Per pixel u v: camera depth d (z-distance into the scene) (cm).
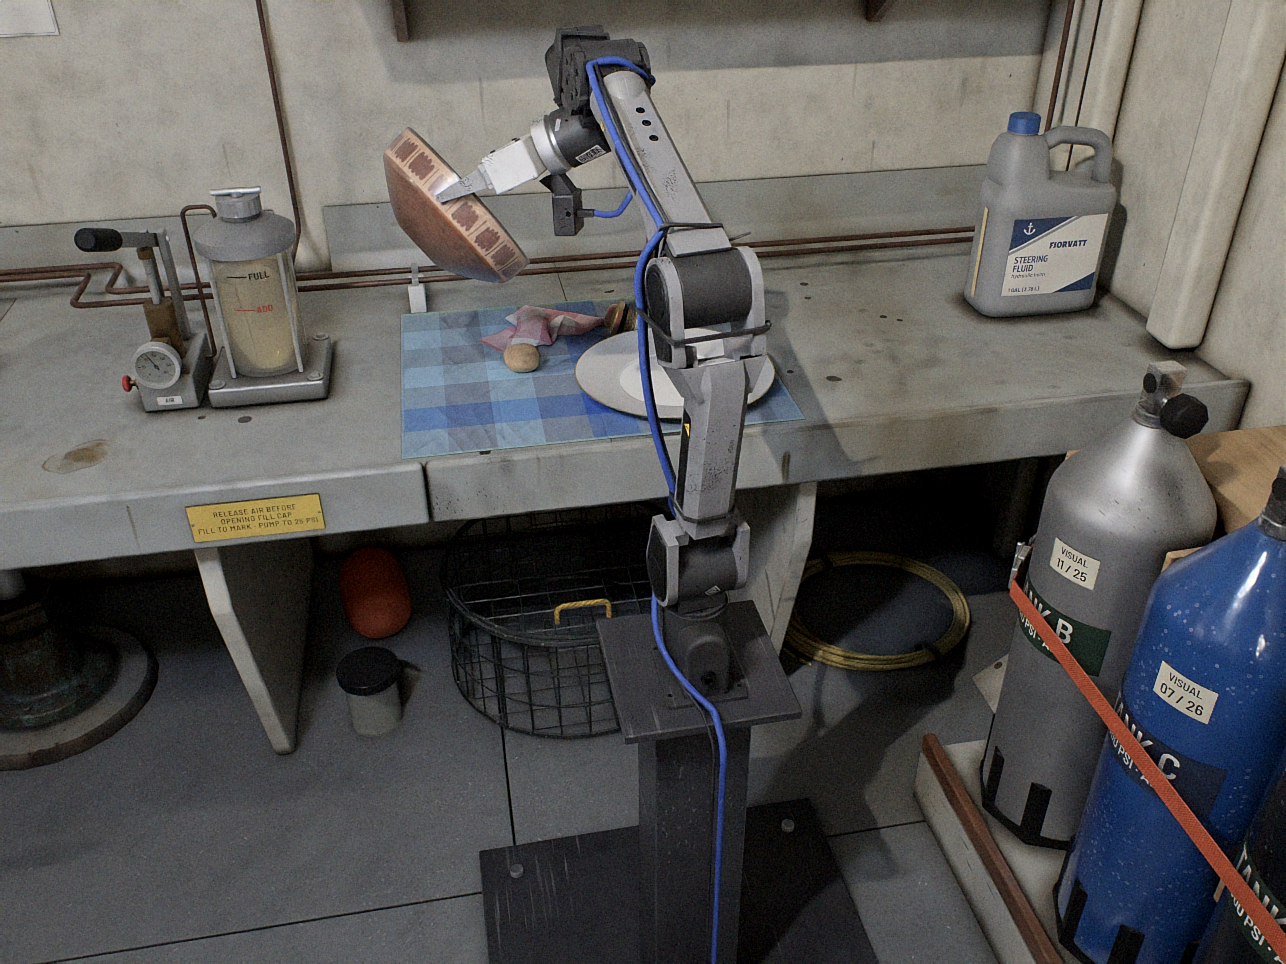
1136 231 170.1
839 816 164.0
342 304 175.0
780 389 150.2
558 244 191.2
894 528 226.5
